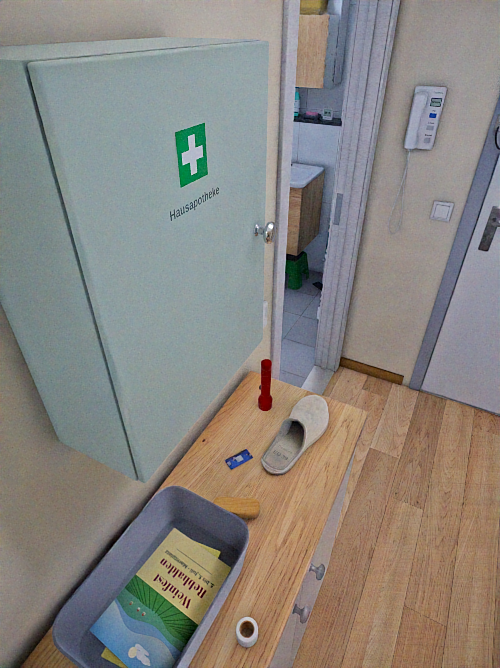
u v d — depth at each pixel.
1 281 0.452
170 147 0.422
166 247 0.462
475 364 2.221
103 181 0.357
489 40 1.514
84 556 0.768
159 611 0.723
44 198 0.348
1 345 0.496
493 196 1.771
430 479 1.995
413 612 1.550
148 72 0.368
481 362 2.199
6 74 0.295
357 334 2.461
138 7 0.536
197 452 0.999
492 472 2.027
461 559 1.702
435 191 1.861
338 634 1.494
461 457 2.095
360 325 2.418
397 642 1.475
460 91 1.631
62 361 0.486
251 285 0.697
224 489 0.921
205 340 0.606
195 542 0.820
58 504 0.665
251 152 0.572
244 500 0.863
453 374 2.313
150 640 0.690
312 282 3.464
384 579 1.640
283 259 1.222
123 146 0.366
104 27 0.500
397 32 1.623
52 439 0.613
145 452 0.544
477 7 1.482
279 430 1.014
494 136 1.648
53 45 0.419
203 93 0.444
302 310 3.134
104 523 0.796
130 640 0.690
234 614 0.729
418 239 2.007
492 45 1.518
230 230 0.580
